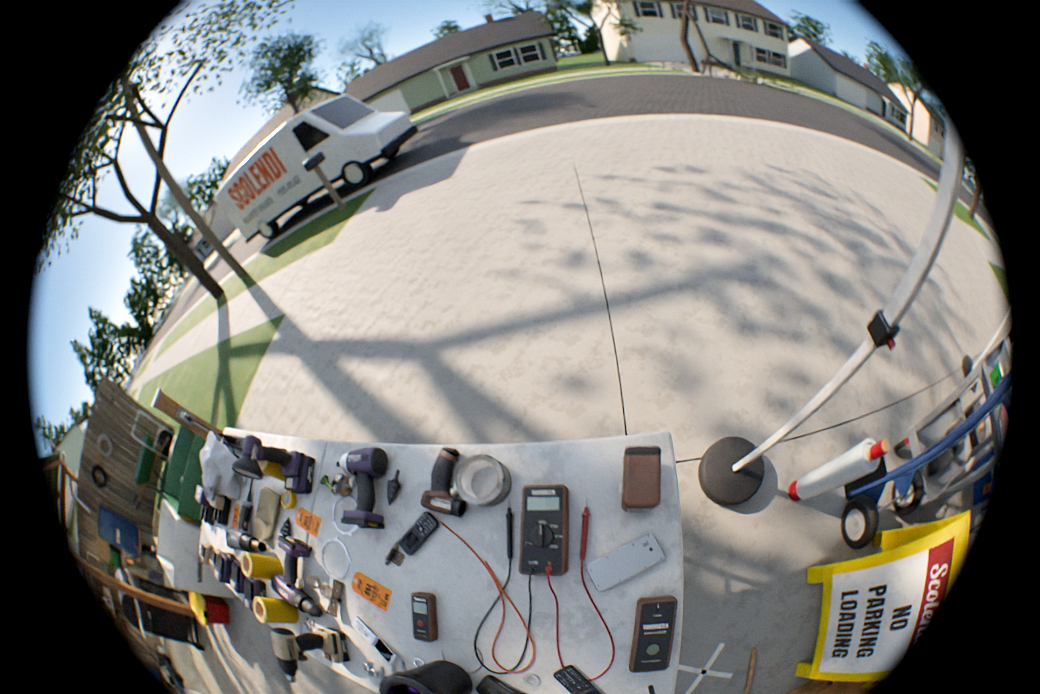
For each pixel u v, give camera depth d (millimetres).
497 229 2548
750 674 447
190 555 897
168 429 2203
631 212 2220
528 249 2251
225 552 572
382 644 411
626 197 2369
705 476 1012
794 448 982
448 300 2158
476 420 1548
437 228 2900
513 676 348
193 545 968
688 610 779
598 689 297
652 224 2071
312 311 2779
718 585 798
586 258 2023
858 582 343
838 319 1194
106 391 1410
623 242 2027
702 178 2326
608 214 2273
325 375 2110
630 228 2101
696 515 1003
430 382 1773
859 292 1206
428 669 321
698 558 898
